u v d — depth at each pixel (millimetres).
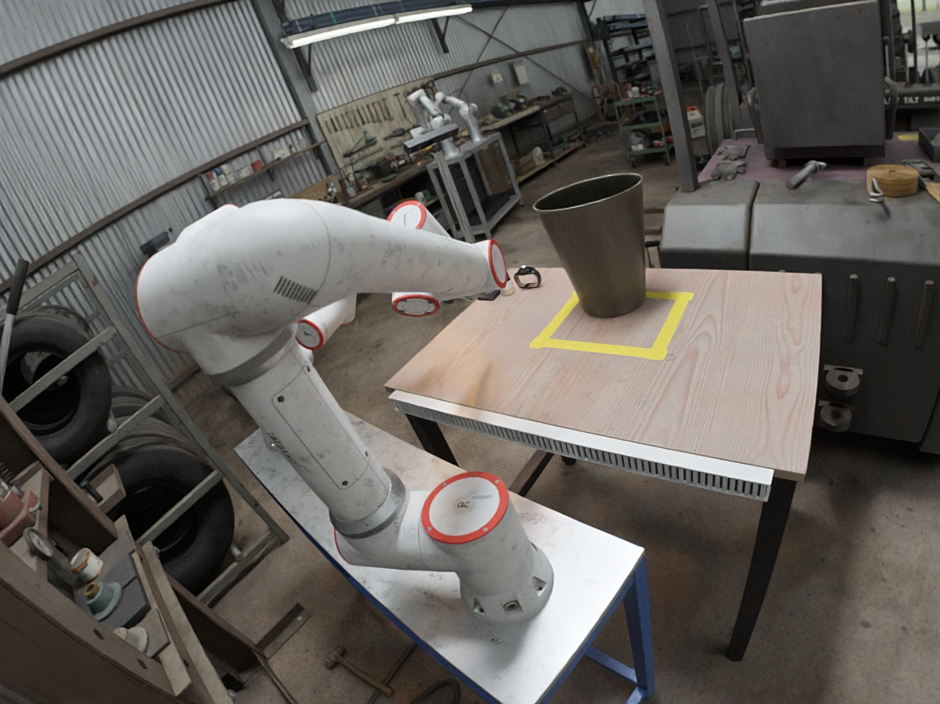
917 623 824
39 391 1271
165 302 380
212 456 1802
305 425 483
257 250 339
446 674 1316
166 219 3705
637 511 1605
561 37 7861
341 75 4774
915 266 800
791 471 568
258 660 1536
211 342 399
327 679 1407
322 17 4019
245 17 3831
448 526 548
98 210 3238
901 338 898
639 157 5769
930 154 1032
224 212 1071
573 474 1879
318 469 512
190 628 904
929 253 774
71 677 488
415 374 1190
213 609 1837
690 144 1304
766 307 892
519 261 4006
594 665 1184
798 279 924
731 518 1408
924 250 784
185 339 402
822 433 1497
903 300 856
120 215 3313
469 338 1248
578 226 959
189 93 3620
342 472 526
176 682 643
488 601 597
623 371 909
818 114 1116
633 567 618
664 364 878
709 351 855
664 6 11595
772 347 788
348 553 617
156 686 592
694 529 1440
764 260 1089
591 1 8634
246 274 341
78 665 498
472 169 5397
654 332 976
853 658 854
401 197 5679
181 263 367
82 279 2452
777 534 663
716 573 1270
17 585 451
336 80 4749
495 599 592
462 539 524
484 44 6392
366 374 3261
